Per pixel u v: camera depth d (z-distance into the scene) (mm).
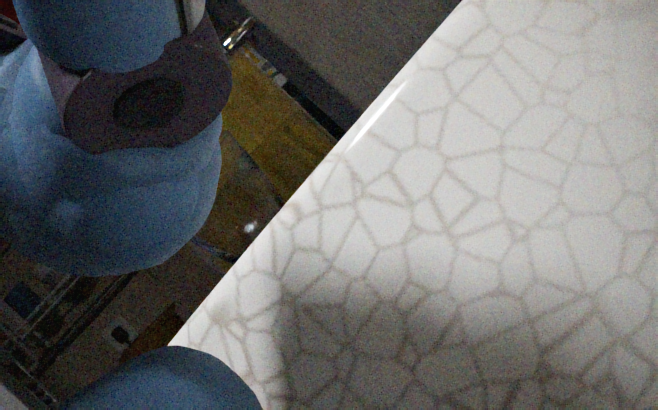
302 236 180
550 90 172
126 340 4710
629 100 170
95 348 4739
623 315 163
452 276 170
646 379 161
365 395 175
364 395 175
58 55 142
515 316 167
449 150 173
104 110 147
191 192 158
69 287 4467
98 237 157
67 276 4467
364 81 1777
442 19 1780
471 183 171
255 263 184
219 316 188
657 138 167
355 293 176
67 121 146
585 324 164
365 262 175
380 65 1778
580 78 172
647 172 166
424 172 174
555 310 165
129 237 157
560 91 172
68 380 4735
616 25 175
